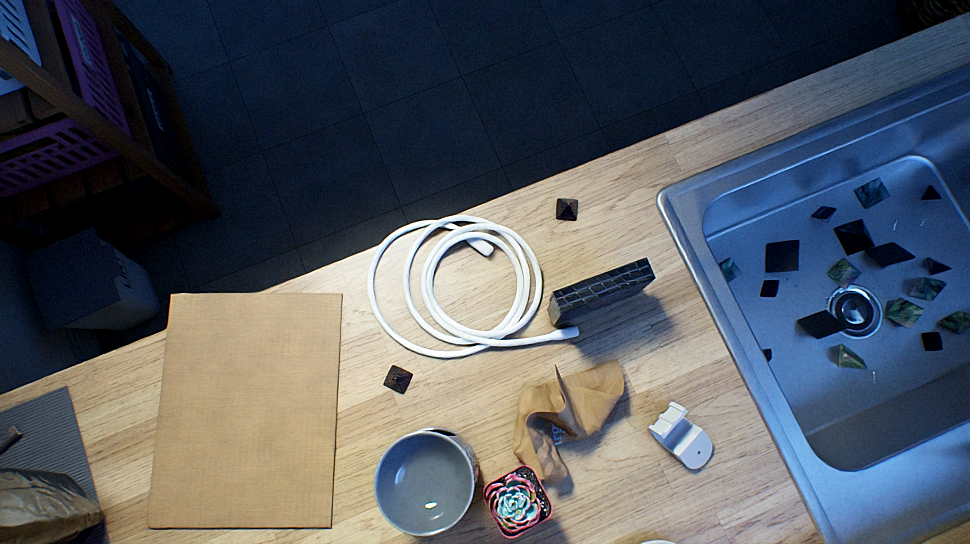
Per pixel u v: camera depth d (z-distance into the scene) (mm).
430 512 664
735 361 790
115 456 770
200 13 1910
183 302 806
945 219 1060
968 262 1044
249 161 1810
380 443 772
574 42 1887
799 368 1009
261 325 799
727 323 799
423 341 798
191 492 757
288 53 1882
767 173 842
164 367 788
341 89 1857
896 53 881
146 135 1451
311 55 1880
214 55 1881
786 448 766
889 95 868
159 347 797
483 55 1879
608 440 772
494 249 823
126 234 1766
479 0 1917
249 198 1787
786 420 775
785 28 1895
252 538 750
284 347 793
